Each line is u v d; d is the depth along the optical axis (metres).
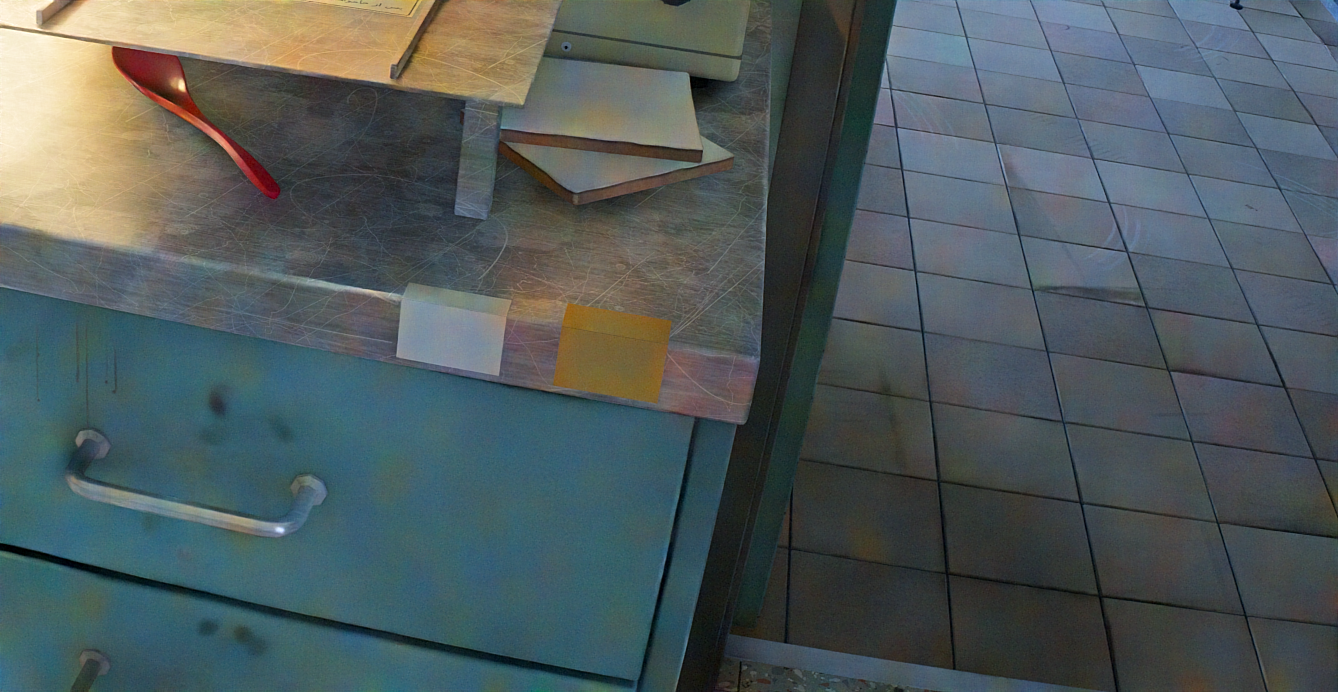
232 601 0.848
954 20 3.766
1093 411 2.276
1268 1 4.069
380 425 0.776
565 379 0.726
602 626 0.786
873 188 2.929
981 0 3.910
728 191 0.844
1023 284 2.621
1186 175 3.037
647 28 0.954
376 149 0.871
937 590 1.913
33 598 0.880
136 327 0.793
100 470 0.833
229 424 0.800
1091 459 2.166
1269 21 3.920
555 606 0.788
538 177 0.845
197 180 0.829
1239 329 2.497
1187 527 2.019
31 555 0.873
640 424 0.739
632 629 0.782
